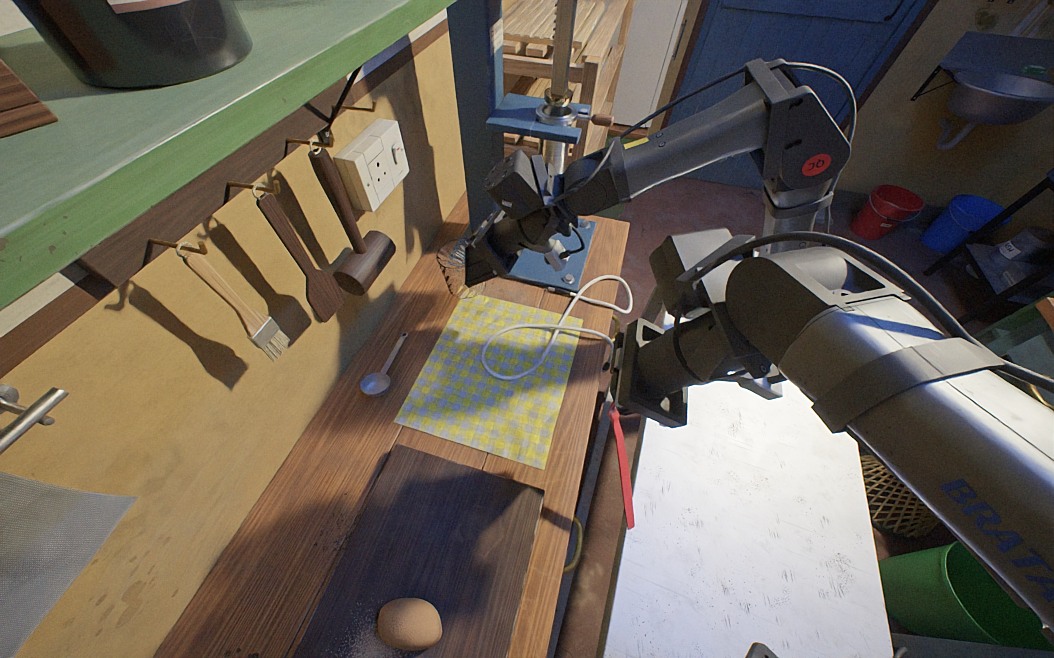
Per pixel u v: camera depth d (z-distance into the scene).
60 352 0.290
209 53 0.188
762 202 2.393
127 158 0.147
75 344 0.297
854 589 0.465
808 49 1.861
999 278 1.686
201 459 0.432
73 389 0.303
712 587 0.464
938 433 0.155
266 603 0.464
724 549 0.489
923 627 1.045
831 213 2.333
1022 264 1.630
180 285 0.363
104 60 0.172
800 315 0.216
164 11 0.169
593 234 0.879
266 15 0.256
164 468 0.393
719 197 2.419
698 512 0.515
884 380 0.172
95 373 0.315
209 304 0.396
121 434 0.345
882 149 2.076
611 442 1.443
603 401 1.546
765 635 0.437
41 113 0.158
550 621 0.457
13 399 0.269
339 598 0.450
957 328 0.179
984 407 0.154
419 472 0.539
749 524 0.507
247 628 0.449
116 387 0.332
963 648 0.863
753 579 0.470
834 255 0.231
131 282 0.323
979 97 1.596
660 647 0.430
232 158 0.363
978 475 0.145
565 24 0.512
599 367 0.674
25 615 0.261
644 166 0.438
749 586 0.465
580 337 0.713
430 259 0.836
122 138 0.155
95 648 0.370
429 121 0.736
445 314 0.742
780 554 0.486
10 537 0.241
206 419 0.426
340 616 0.440
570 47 0.537
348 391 0.639
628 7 1.286
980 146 1.941
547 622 0.456
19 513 0.245
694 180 2.533
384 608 0.425
